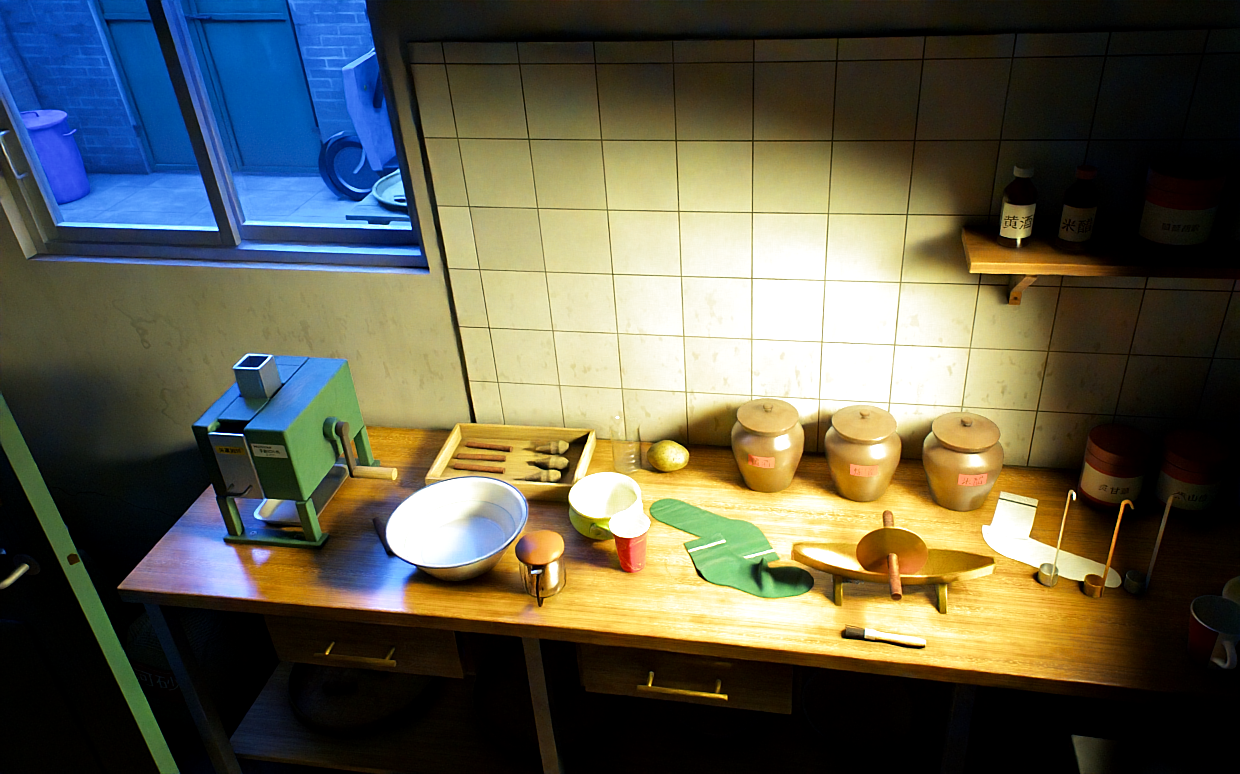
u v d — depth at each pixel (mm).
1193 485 1968
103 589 2689
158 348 2453
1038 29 1724
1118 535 1986
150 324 2417
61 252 2391
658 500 2140
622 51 1857
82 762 2144
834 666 1770
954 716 1827
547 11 1851
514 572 1973
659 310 2139
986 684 1726
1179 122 1758
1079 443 2134
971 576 1815
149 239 2342
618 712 2377
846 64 1800
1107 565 1801
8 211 2322
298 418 1965
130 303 2393
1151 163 1740
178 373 2485
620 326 2178
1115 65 1727
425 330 2286
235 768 2366
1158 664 1708
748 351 2154
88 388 2564
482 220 2098
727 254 2039
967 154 1849
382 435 2416
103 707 2008
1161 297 1931
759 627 1816
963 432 1997
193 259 2332
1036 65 1748
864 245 1978
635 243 2063
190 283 2330
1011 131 1814
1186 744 2261
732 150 1921
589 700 2430
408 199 2210
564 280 2140
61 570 1799
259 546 2086
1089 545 1965
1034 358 2046
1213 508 2043
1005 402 2112
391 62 1957
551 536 1900
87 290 2394
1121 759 1690
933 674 1737
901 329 2062
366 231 2273
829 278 2029
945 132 1834
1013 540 1983
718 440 2297
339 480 2261
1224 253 1754
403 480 2255
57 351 2515
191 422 2566
